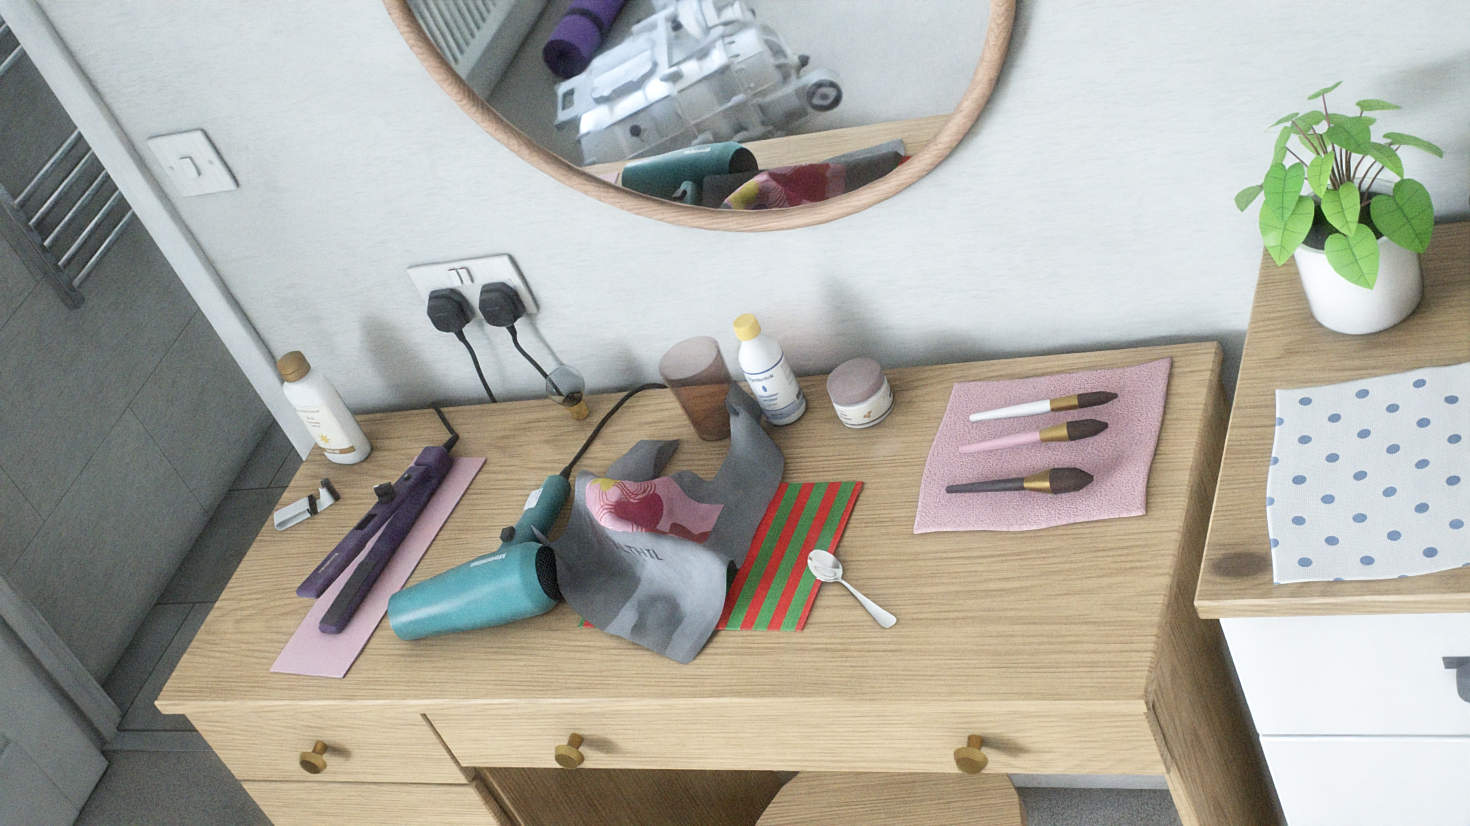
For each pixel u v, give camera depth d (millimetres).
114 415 3801
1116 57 1944
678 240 2279
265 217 2456
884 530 2089
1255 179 1993
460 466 2449
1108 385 2120
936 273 2199
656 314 2371
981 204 2116
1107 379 2126
